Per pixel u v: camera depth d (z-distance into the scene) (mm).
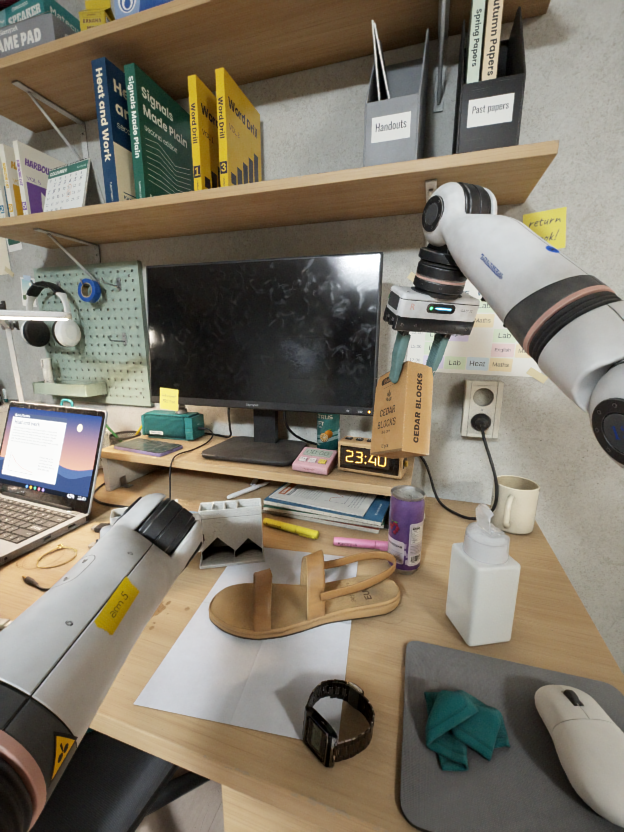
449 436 830
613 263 675
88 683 196
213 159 749
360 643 446
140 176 734
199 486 914
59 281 1068
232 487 908
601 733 306
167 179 796
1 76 788
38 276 1092
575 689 357
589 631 465
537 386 754
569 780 297
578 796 294
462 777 307
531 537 684
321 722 319
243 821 367
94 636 212
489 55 522
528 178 588
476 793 296
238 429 1001
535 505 682
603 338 264
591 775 284
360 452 699
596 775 283
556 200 683
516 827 275
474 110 530
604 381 252
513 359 757
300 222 816
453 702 341
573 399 286
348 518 702
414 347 813
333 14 635
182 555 330
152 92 739
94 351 1083
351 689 368
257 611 447
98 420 755
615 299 282
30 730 163
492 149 531
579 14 622
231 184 712
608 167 650
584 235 680
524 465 793
